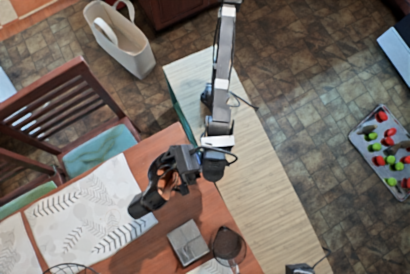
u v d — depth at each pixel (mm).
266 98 1840
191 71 1240
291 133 1804
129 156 1011
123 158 1007
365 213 1728
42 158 1736
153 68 1856
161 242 964
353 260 1676
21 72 1830
